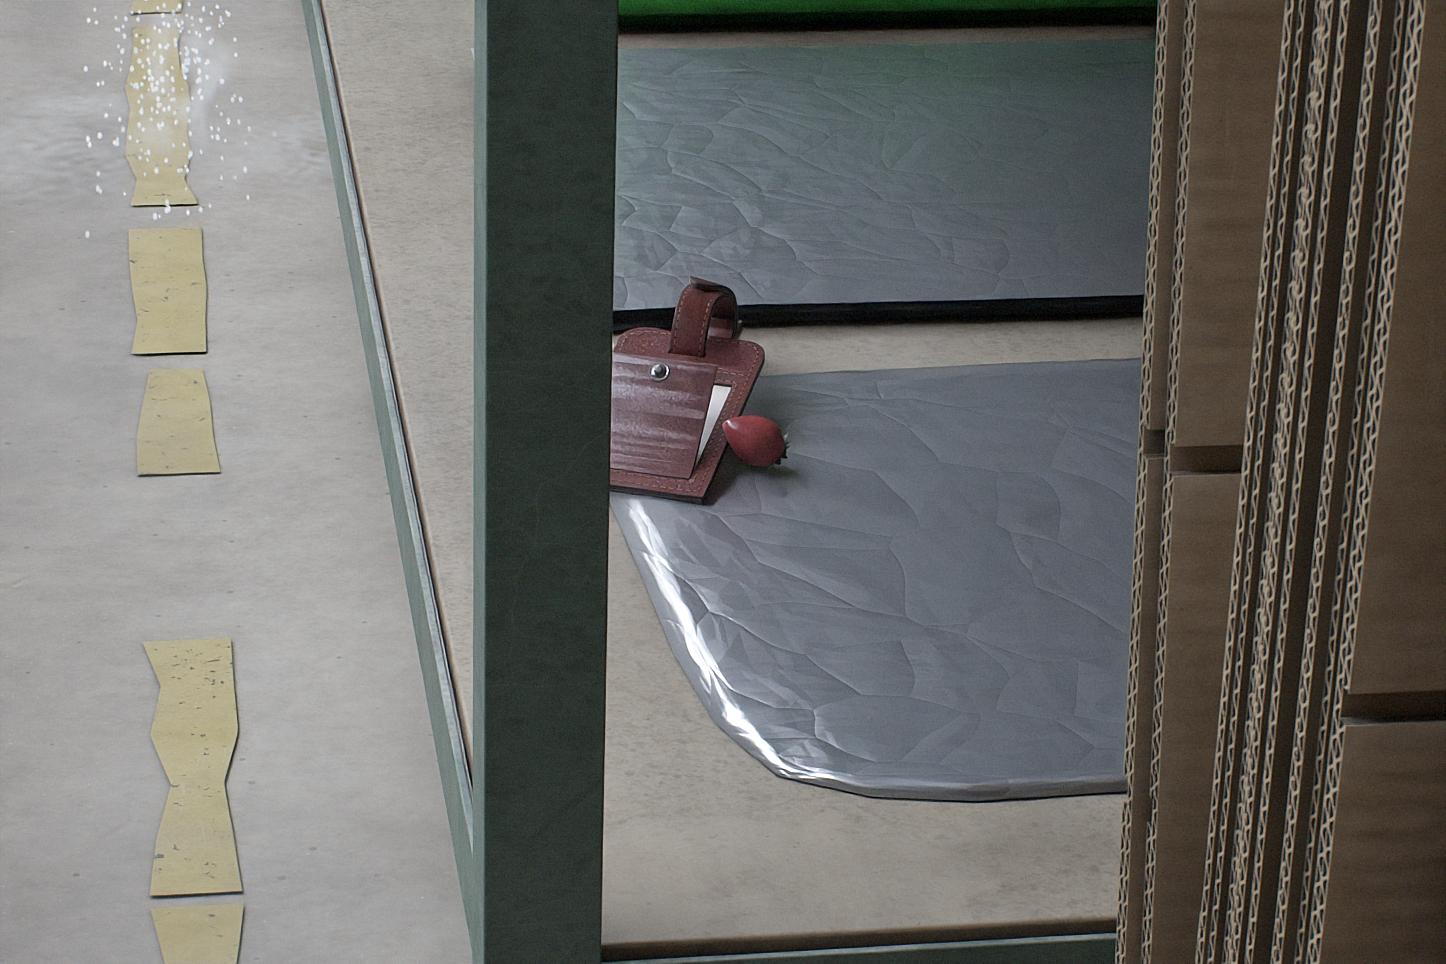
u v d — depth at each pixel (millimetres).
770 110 2036
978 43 2177
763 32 2231
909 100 2061
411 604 1576
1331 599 831
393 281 1822
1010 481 1611
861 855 1309
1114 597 1504
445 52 2174
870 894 1284
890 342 1767
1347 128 806
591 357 1149
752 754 1375
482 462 1166
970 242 1851
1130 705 988
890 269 1817
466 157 1999
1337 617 828
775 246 1837
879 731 1390
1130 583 1518
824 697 1414
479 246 1149
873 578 1514
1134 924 1000
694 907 1272
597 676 1195
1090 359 1755
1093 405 1692
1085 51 2166
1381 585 808
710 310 1667
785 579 1512
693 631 1467
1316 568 831
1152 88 2096
